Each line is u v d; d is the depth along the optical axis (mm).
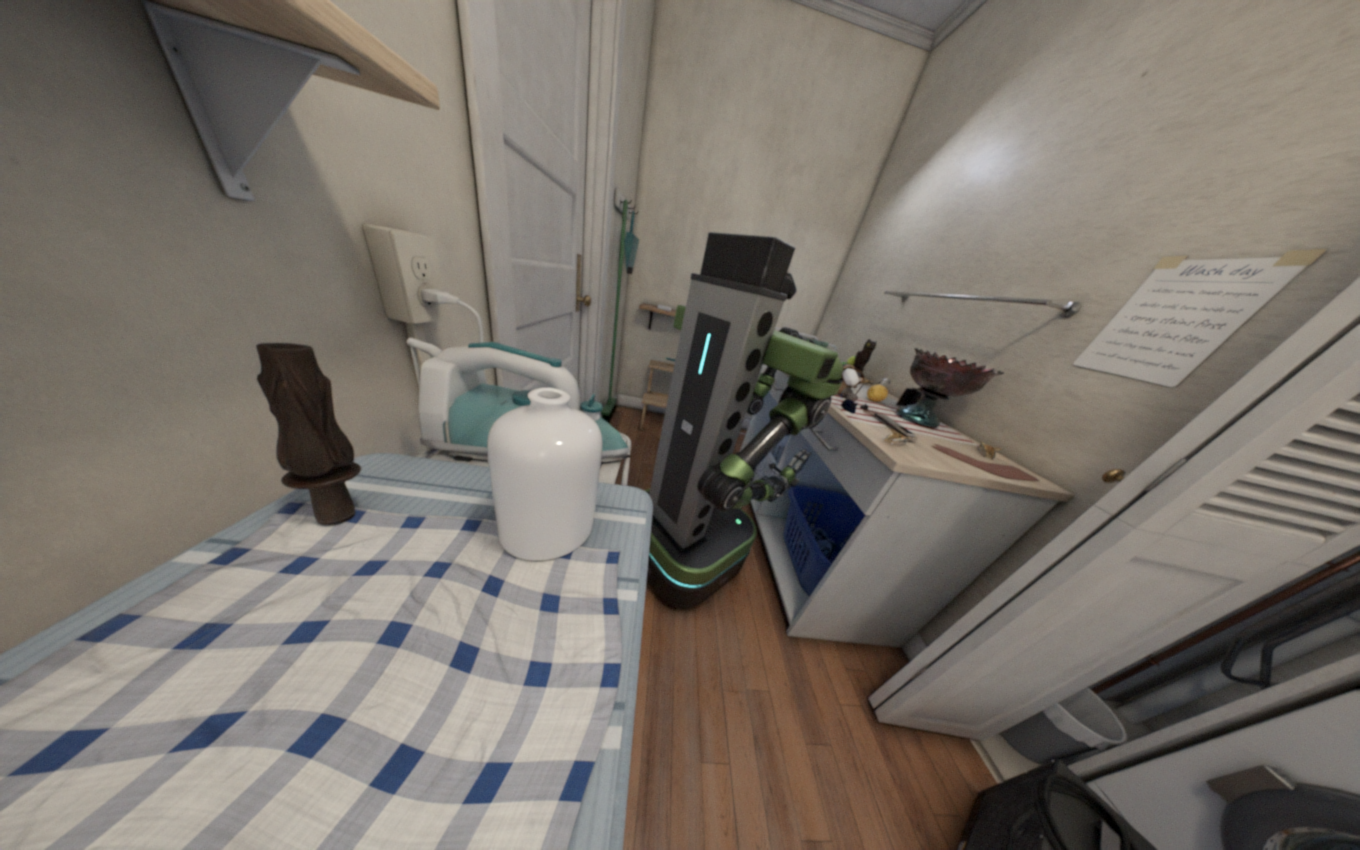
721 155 1873
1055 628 670
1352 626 811
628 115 1452
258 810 134
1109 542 550
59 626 172
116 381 219
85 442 211
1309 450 448
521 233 873
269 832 130
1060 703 980
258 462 306
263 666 174
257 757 146
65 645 165
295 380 208
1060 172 967
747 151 1866
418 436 509
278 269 295
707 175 1920
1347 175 538
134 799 130
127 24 199
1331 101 563
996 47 1273
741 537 1202
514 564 261
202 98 229
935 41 1629
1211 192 676
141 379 229
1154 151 773
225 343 269
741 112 1779
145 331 227
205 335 256
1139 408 723
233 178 253
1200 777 696
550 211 1026
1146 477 523
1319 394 400
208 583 203
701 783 757
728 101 1756
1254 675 933
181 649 173
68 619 175
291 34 202
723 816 717
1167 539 531
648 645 1011
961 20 1477
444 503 304
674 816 701
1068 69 996
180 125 226
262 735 152
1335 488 480
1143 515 519
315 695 168
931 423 1066
